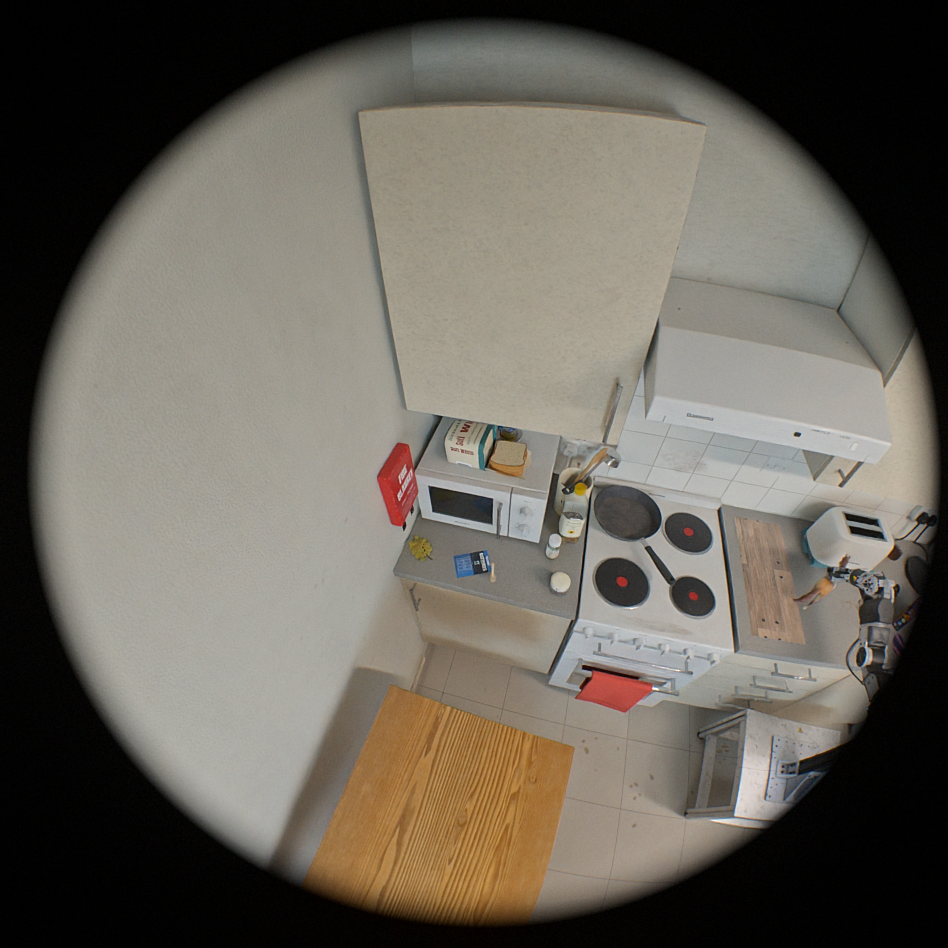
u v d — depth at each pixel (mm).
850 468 881
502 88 780
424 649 1983
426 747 917
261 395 608
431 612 1583
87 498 365
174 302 426
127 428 402
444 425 1439
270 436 647
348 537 984
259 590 683
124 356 381
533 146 611
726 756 1636
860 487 910
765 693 1375
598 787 1589
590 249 712
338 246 713
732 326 810
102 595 393
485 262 781
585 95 753
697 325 807
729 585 1300
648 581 1309
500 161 640
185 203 400
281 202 549
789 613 1196
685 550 1385
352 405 886
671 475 1483
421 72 784
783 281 913
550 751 909
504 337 894
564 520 1310
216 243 461
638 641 1216
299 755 899
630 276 728
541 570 1327
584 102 765
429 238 772
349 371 847
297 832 920
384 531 1202
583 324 823
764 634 1155
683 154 560
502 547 1388
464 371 990
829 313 890
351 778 865
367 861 745
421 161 668
